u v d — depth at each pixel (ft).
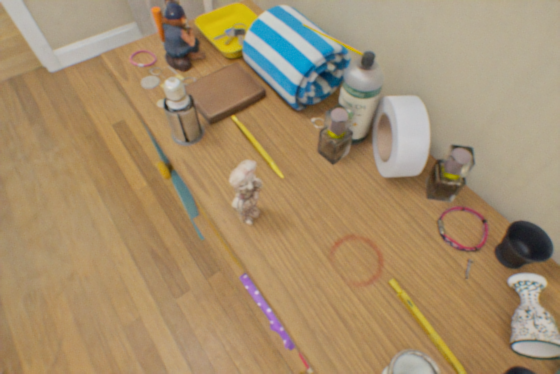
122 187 4.706
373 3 1.745
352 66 1.561
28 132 5.176
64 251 4.216
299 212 1.638
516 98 1.394
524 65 1.310
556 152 1.369
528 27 1.237
